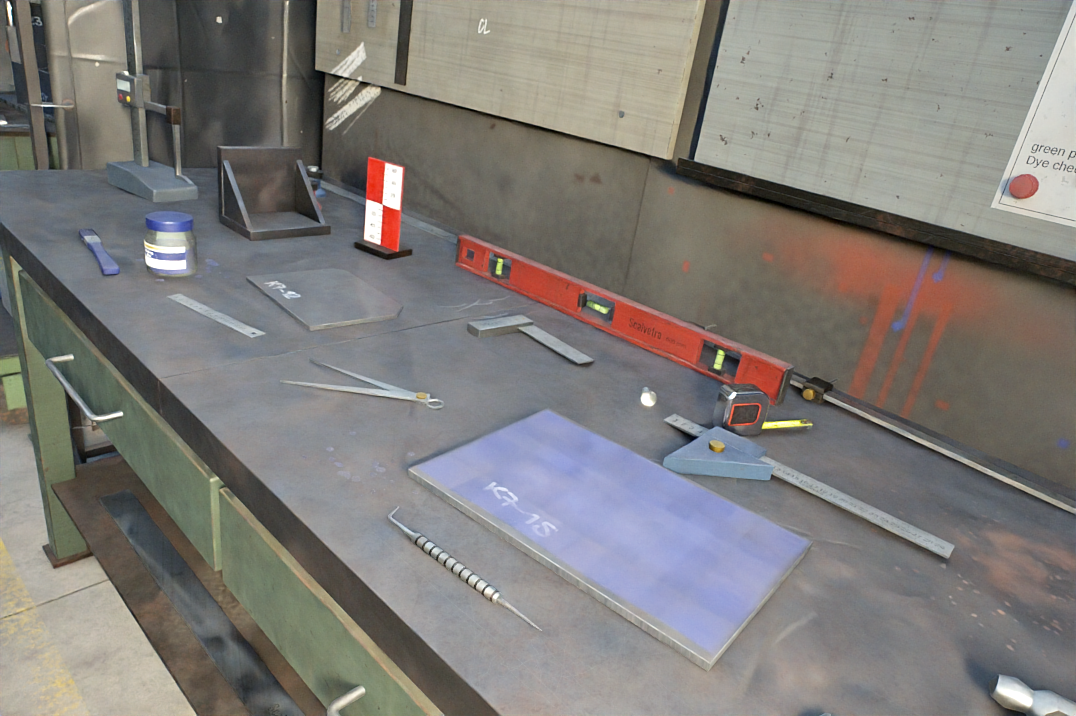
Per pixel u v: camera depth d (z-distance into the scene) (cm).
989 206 84.6
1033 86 79.4
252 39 182.8
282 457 64.3
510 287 116.5
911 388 97.7
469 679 45.3
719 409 80.3
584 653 48.7
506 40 129.0
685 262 118.2
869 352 100.6
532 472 66.6
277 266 110.1
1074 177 78.4
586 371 91.5
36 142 157.2
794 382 95.3
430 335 94.5
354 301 99.9
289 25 186.8
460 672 45.7
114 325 83.3
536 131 134.4
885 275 97.1
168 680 140.0
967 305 90.9
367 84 166.7
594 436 74.6
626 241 125.3
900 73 88.2
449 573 53.9
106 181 140.8
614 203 125.6
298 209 133.7
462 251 122.9
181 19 168.9
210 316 89.4
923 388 96.6
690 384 92.8
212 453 67.2
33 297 127.3
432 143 155.2
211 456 67.5
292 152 129.7
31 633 144.9
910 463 81.8
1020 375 88.5
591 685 46.3
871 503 72.4
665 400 87.2
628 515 62.7
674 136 111.0
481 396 80.9
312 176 151.6
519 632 49.6
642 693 46.3
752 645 51.7
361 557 54.0
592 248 130.8
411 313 100.6
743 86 102.3
